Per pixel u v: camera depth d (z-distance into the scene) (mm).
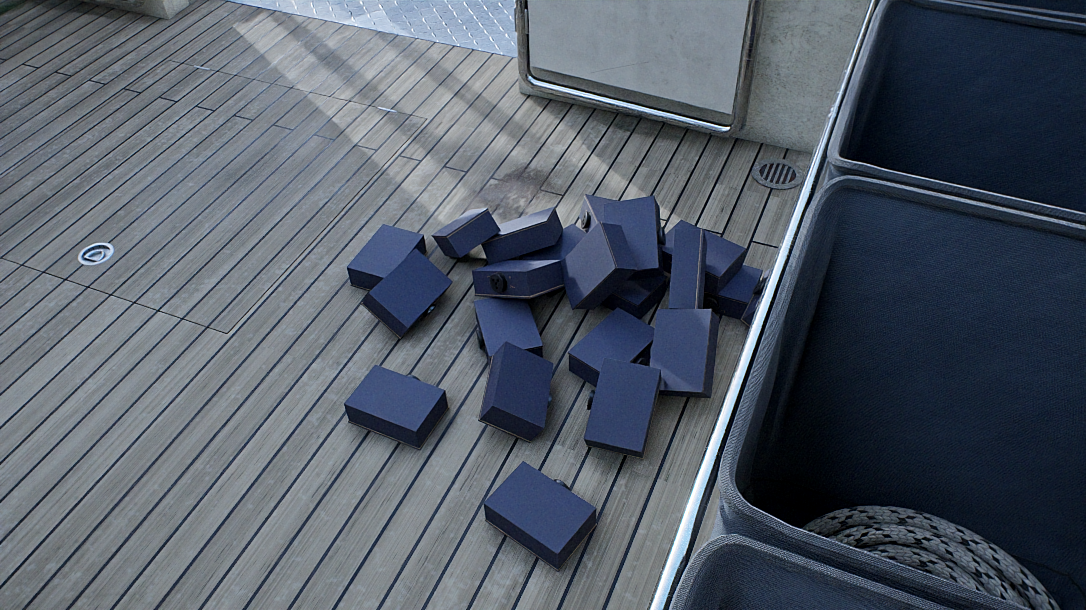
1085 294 429
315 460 1190
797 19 1501
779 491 627
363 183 1633
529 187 1611
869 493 594
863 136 659
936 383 504
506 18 2085
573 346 1327
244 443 1213
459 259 1475
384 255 1423
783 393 559
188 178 1659
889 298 478
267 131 1766
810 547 296
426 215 1561
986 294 452
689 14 1513
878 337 500
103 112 1833
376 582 1060
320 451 1200
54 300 1429
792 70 1568
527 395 1193
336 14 2122
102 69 1961
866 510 549
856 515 547
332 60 1963
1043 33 559
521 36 1700
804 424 575
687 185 1604
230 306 1408
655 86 1641
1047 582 574
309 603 1043
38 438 1229
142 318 1394
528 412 1176
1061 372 466
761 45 1559
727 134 1626
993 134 616
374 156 1695
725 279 1338
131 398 1276
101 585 1067
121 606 1046
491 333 1293
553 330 1352
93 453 1208
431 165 1669
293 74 1924
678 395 1234
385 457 1191
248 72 1935
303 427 1231
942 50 593
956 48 588
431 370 1300
